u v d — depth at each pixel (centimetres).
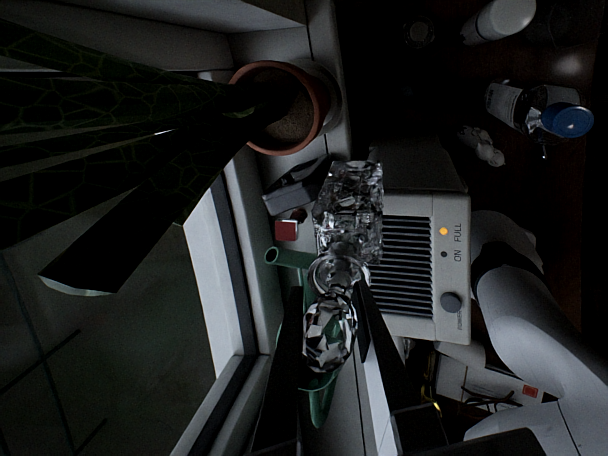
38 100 13.3
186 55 32.8
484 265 46.8
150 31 29.1
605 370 30.5
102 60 18.1
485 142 43.5
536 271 45.3
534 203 56.4
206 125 22.2
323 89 36.0
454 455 9.2
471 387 68.3
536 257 50.6
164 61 30.1
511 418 31.0
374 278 31.8
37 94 13.3
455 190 28.8
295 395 11.1
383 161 37.8
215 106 23.2
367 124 57.3
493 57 50.6
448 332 31.9
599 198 138.6
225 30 37.8
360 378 53.0
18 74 22.1
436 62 52.1
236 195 40.4
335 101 39.9
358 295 15.7
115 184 15.7
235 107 26.1
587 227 143.0
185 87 20.7
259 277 44.0
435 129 54.4
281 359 12.1
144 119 18.1
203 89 22.2
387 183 30.8
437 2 49.6
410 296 32.0
